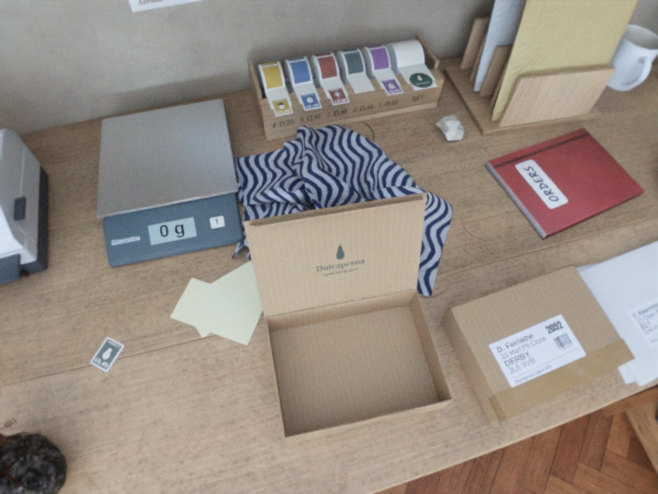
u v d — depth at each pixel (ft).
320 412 1.537
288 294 1.516
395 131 2.290
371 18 2.286
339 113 2.219
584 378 1.465
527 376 1.467
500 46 2.138
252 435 1.493
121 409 1.519
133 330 1.678
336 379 1.601
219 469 1.430
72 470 1.401
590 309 1.607
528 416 1.549
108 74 2.113
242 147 2.200
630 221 2.032
